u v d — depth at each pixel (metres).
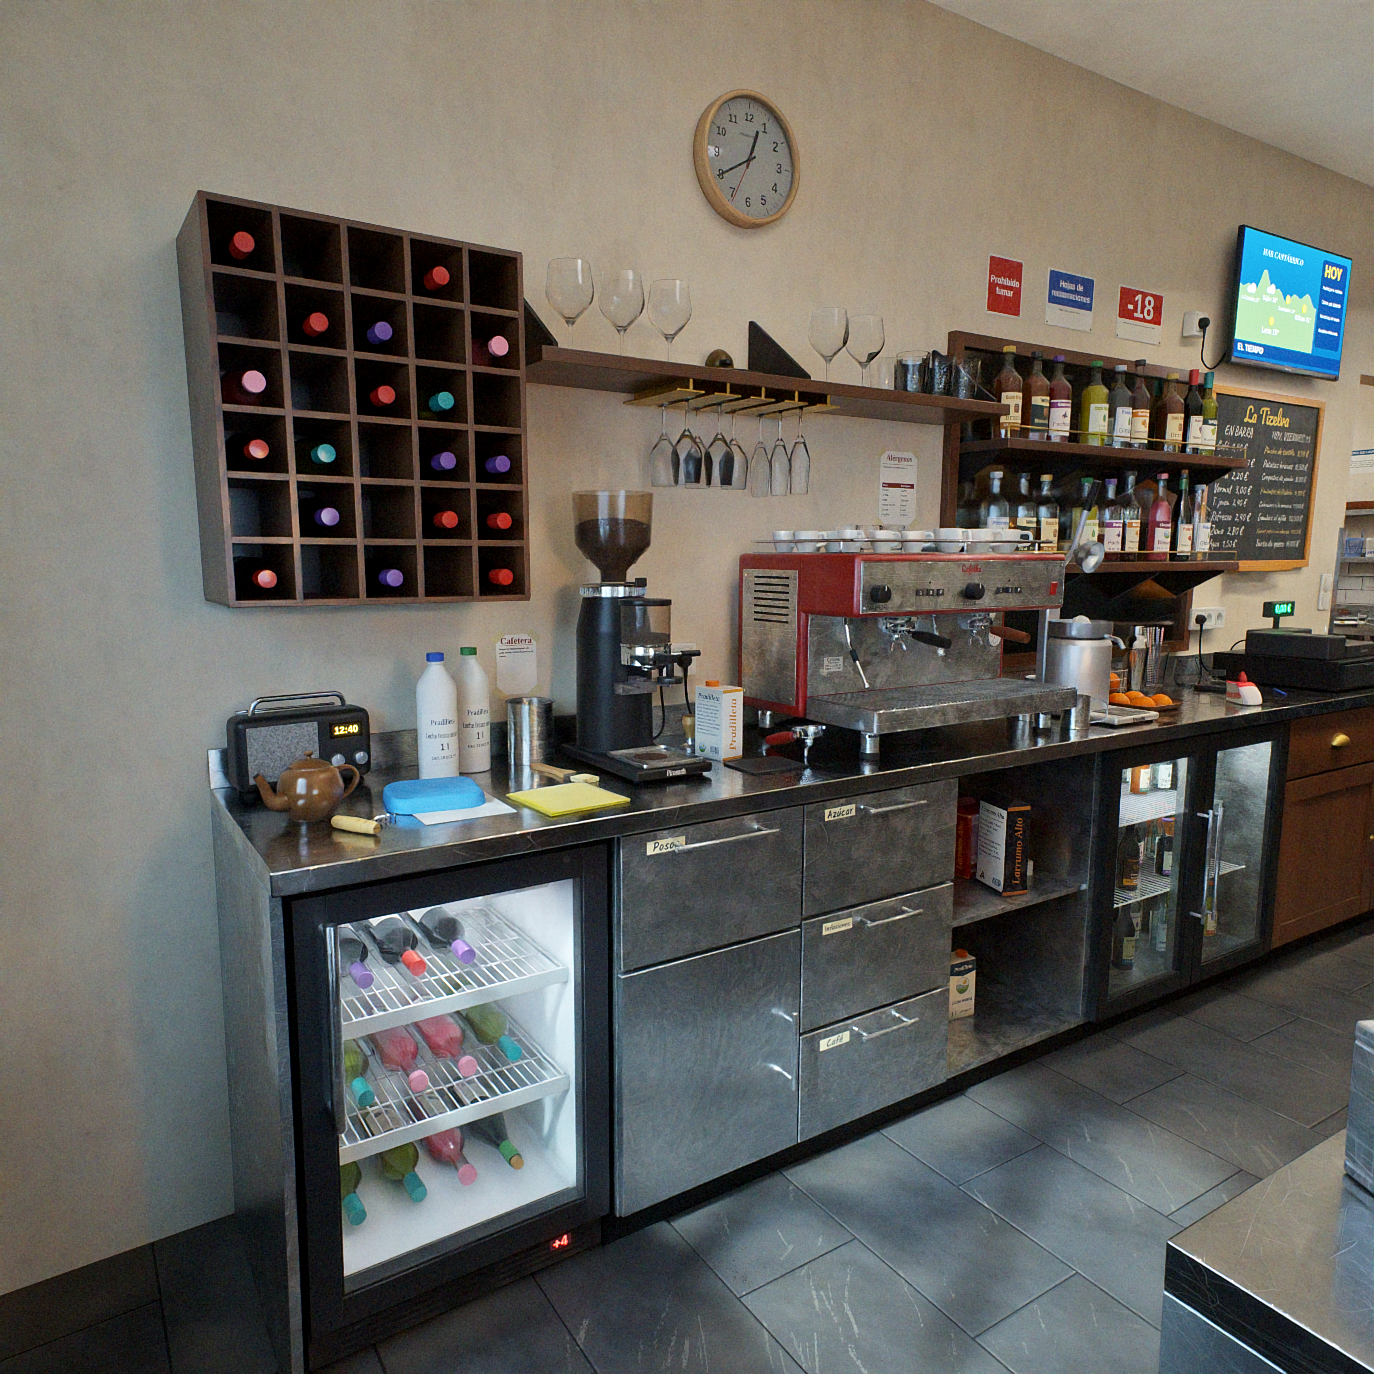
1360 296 4.188
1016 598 2.466
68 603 1.795
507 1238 1.796
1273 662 3.516
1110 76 3.147
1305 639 3.438
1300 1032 2.898
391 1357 1.725
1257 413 3.853
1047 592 2.529
